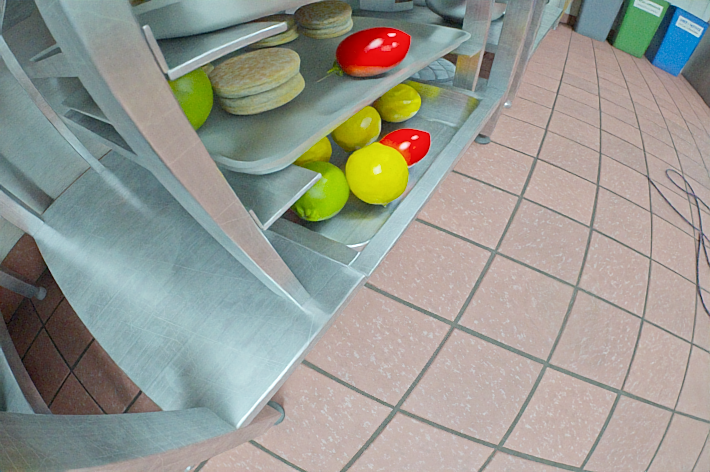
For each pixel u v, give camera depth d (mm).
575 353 365
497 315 410
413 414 338
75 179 462
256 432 252
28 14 118
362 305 427
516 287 432
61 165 417
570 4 1439
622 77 971
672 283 410
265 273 177
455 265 458
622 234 477
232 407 209
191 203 111
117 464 72
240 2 73
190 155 89
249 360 234
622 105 784
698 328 349
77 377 343
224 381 222
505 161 587
